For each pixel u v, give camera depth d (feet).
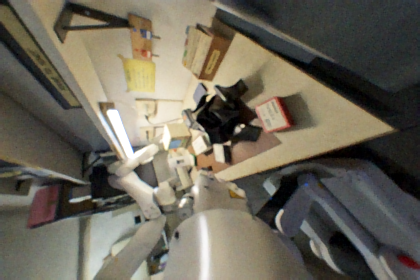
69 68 0.752
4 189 2.103
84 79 0.986
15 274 5.265
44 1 0.619
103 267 1.294
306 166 2.211
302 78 0.733
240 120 1.210
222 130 1.328
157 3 1.133
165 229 10.773
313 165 2.117
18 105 1.528
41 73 0.805
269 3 0.324
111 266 1.292
